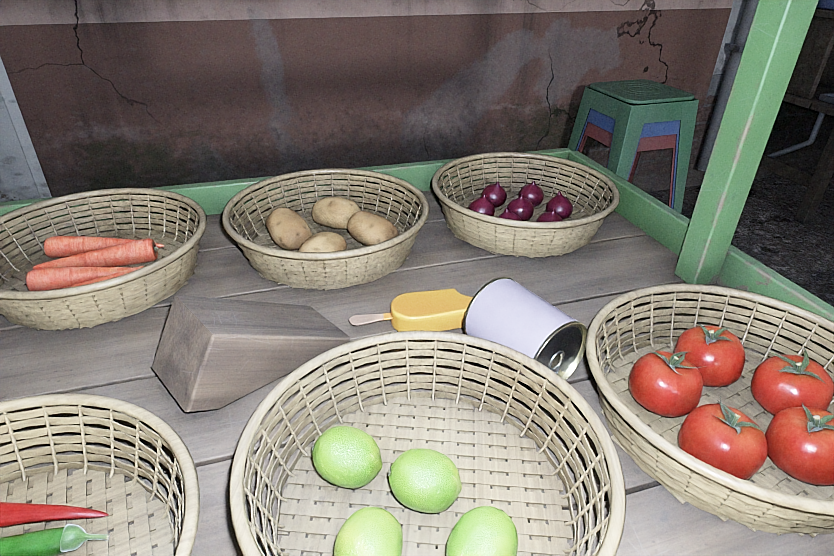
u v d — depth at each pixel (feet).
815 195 7.086
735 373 1.617
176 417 1.569
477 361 1.585
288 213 2.373
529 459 1.445
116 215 2.454
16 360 1.765
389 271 2.234
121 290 1.862
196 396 1.513
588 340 1.572
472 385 1.594
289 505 1.319
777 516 1.226
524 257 2.375
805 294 1.890
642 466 1.422
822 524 1.210
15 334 1.877
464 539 1.119
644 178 8.012
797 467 1.350
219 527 1.282
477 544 1.104
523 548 1.235
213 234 2.513
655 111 5.990
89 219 2.419
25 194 5.925
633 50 6.898
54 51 5.128
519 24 6.299
